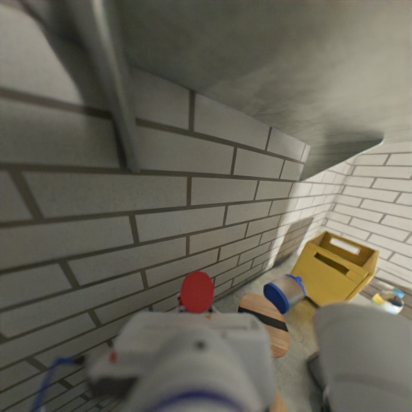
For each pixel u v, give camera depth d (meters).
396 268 0.667
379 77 0.122
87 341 0.261
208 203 0.286
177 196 0.240
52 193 0.149
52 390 0.264
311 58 0.112
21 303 0.174
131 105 0.139
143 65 0.140
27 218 0.145
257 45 0.106
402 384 0.059
